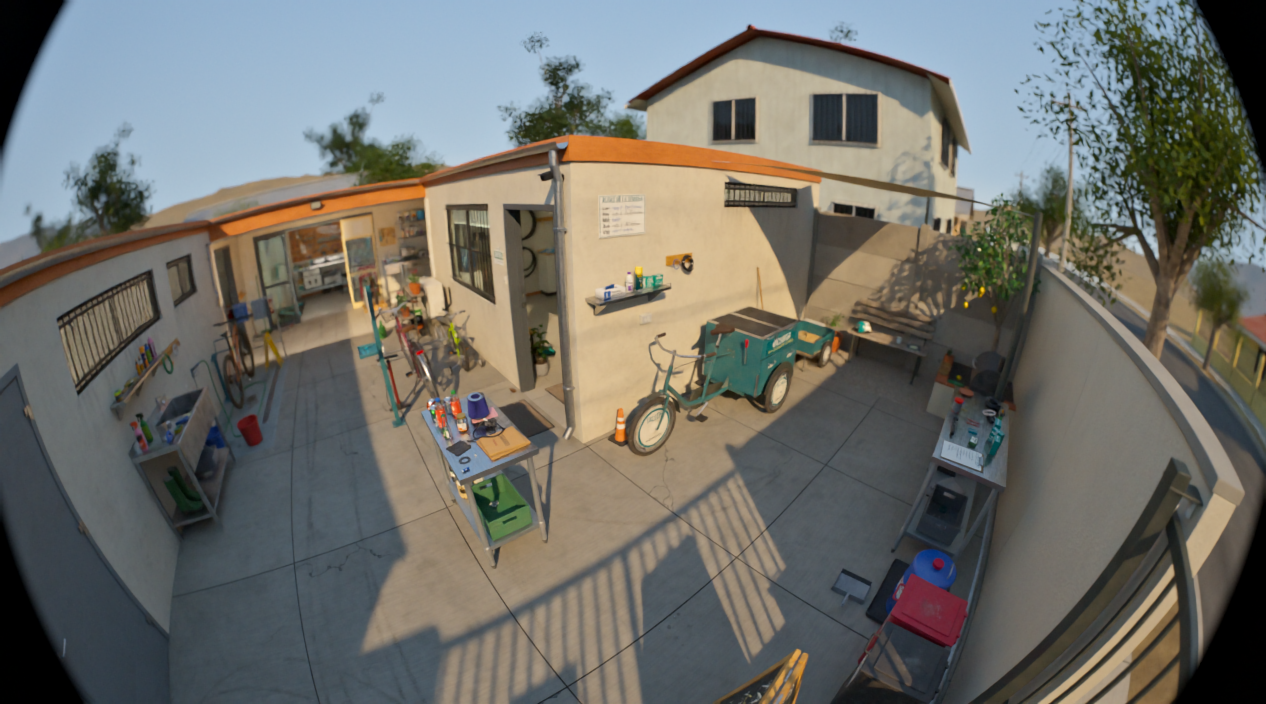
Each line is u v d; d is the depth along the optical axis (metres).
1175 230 1.439
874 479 2.972
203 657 0.884
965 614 1.158
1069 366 1.568
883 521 2.509
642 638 1.859
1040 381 2.264
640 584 2.227
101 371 1.052
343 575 1.981
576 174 2.842
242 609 1.396
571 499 2.959
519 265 4.063
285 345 5.763
